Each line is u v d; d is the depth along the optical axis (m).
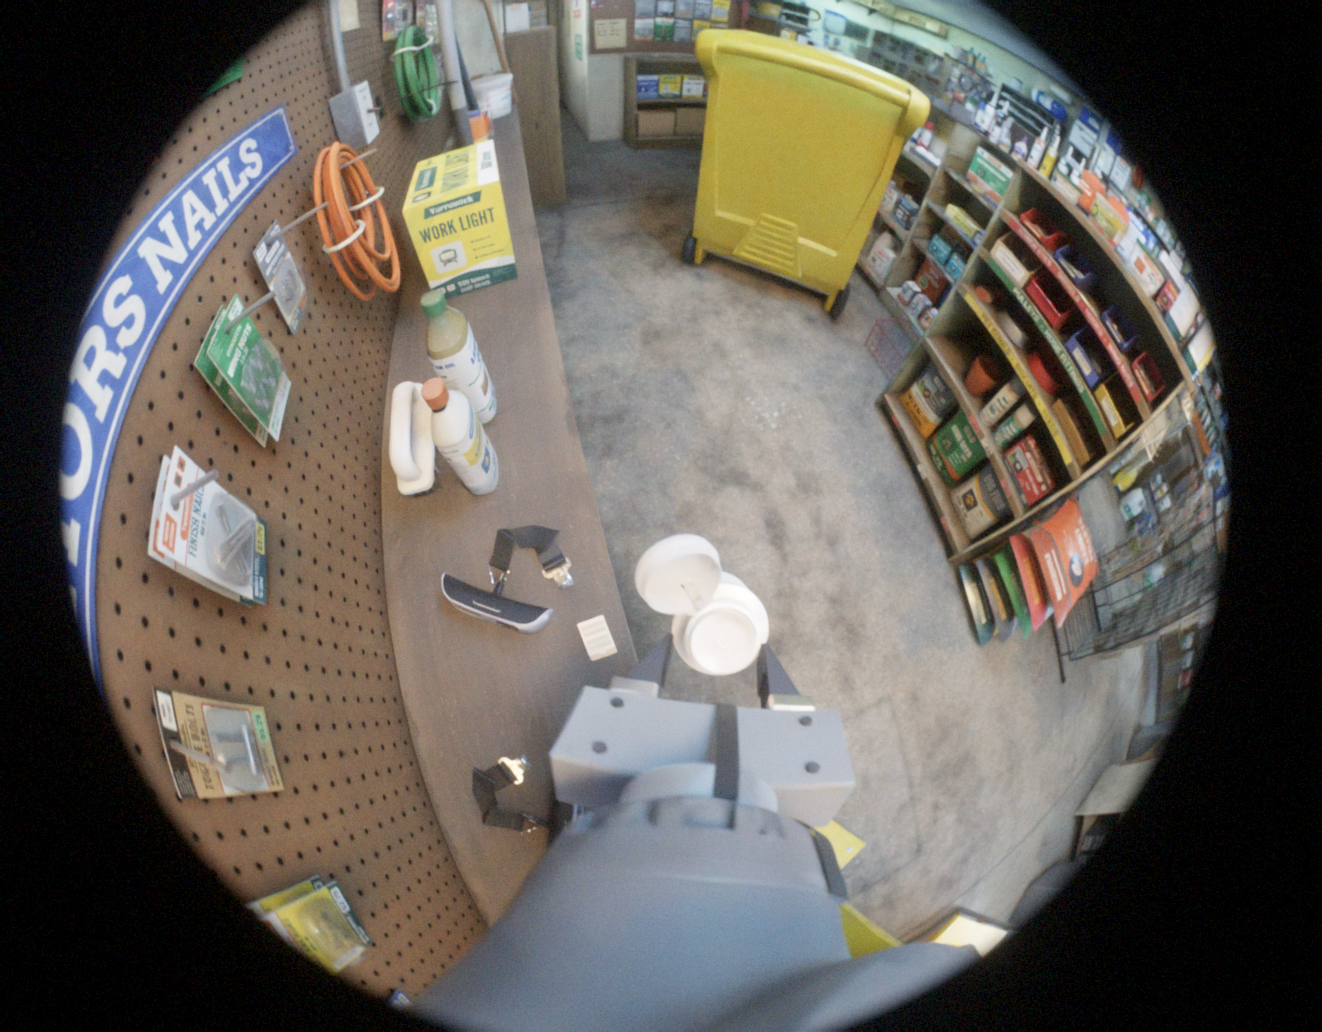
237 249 0.189
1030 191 0.610
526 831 0.326
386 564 0.450
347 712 0.274
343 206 0.304
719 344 1.788
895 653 1.246
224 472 0.196
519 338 0.601
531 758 0.369
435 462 0.511
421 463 0.470
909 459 1.576
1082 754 0.866
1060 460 1.038
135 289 0.070
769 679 0.210
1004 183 0.974
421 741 0.364
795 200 1.449
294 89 0.169
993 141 0.901
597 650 0.418
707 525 1.440
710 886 0.064
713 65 0.941
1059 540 0.891
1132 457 1.452
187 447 0.152
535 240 0.716
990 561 1.207
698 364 1.734
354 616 0.351
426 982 0.091
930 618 1.296
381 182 0.531
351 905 0.116
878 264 1.923
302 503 0.306
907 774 1.039
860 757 1.089
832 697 1.190
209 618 0.147
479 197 0.497
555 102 1.635
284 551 0.261
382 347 0.562
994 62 1.421
